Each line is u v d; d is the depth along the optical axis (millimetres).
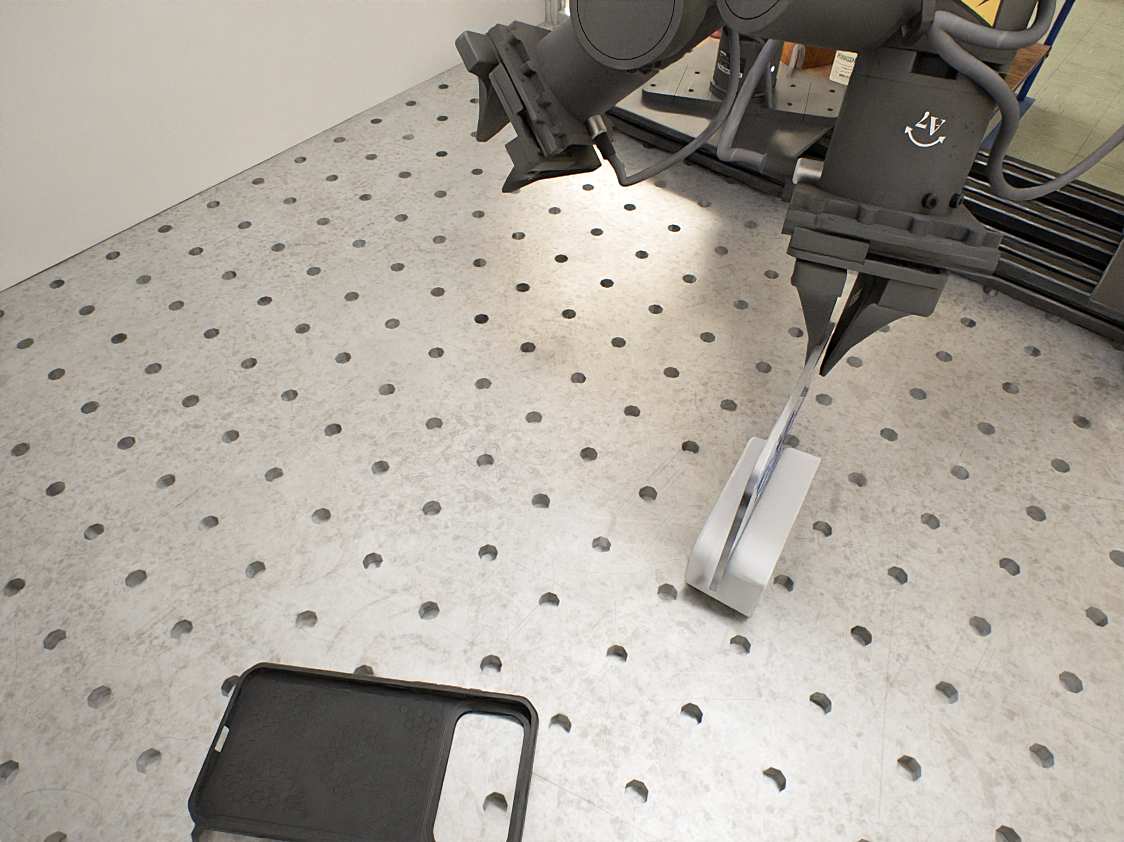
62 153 597
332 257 645
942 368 561
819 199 286
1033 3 262
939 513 478
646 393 544
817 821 364
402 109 810
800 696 403
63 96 577
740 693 404
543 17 949
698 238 664
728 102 444
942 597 441
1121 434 521
